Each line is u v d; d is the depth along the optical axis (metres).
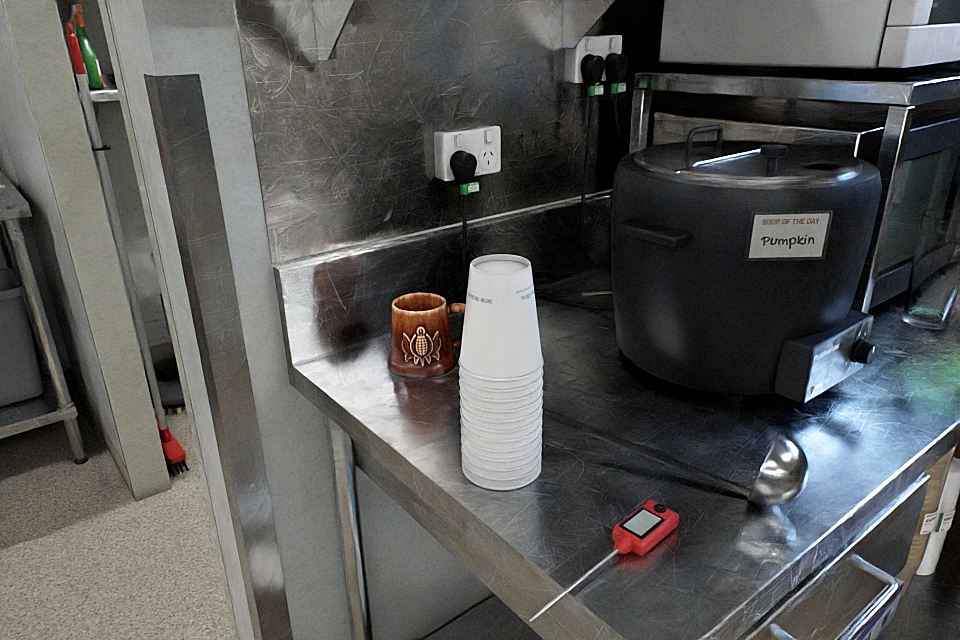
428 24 1.022
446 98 1.079
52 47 1.695
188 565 1.912
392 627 1.376
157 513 2.120
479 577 0.871
